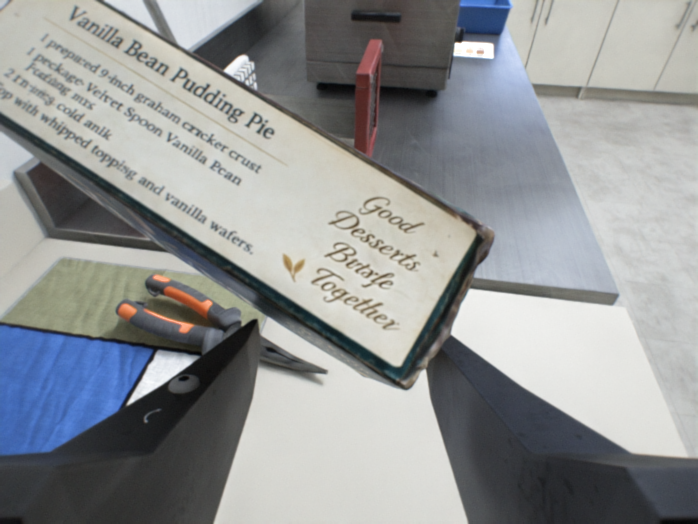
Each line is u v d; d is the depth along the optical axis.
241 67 0.556
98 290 0.519
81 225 0.615
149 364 0.441
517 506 0.074
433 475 0.362
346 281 0.077
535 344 0.464
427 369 0.120
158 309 0.497
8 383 0.424
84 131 0.081
